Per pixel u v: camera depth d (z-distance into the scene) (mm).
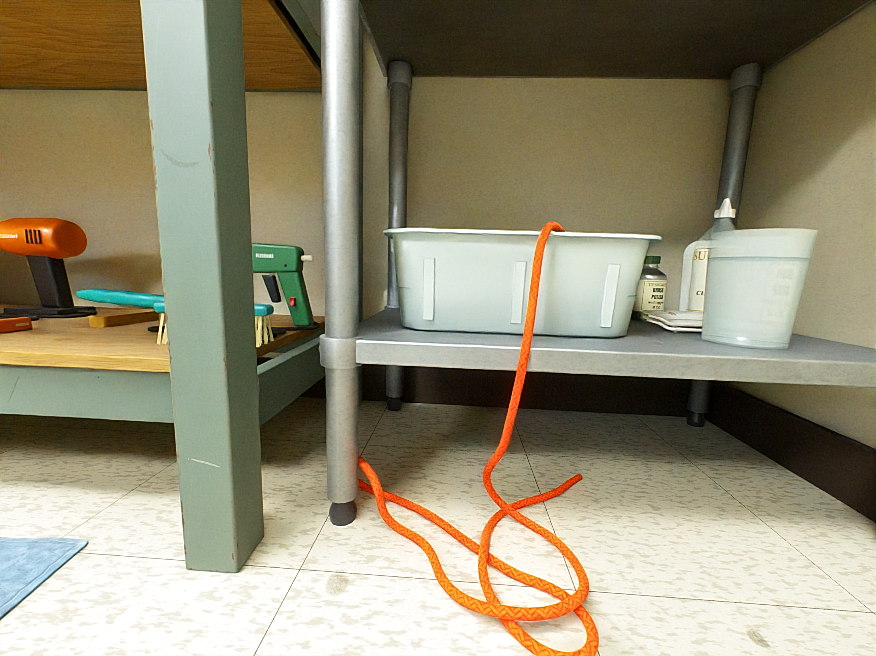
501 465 662
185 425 387
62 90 897
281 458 661
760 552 472
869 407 561
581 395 927
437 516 503
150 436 727
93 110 900
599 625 366
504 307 518
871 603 402
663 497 582
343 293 443
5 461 621
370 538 473
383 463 656
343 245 435
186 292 365
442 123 860
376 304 933
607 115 838
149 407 482
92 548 441
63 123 908
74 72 760
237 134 378
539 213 878
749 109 753
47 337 561
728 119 783
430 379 943
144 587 391
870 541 499
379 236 907
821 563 457
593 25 642
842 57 624
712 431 841
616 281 498
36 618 354
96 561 423
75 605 368
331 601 382
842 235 612
